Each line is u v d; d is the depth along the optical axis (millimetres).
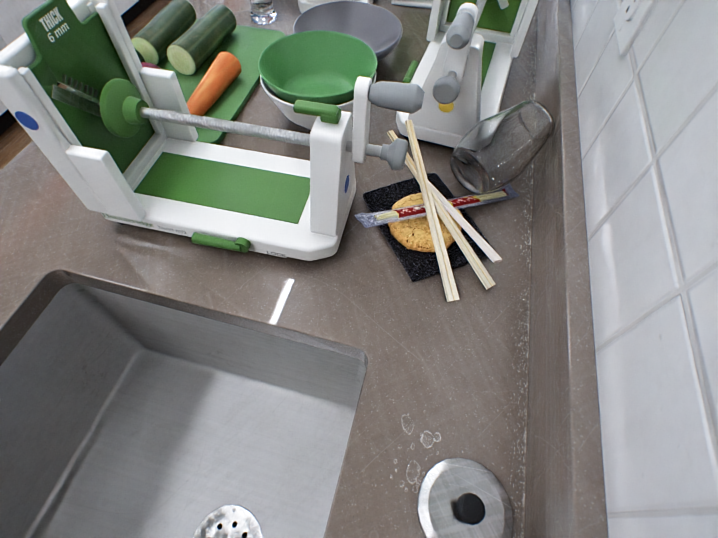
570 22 567
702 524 175
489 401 354
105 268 429
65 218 466
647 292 252
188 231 426
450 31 357
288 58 547
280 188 447
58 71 343
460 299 411
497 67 586
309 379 514
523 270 431
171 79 422
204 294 412
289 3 762
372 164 520
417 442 335
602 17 451
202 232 421
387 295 413
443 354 378
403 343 384
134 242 448
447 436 338
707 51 249
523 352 380
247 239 412
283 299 409
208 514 492
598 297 312
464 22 356
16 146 1879
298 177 457
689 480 187
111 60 397
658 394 221
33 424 455
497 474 322
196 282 420
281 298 410
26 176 503
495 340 386
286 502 500
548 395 313
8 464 434
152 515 491
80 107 371
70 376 492
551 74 536
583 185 391
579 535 234
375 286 419
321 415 558
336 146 339
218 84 558
